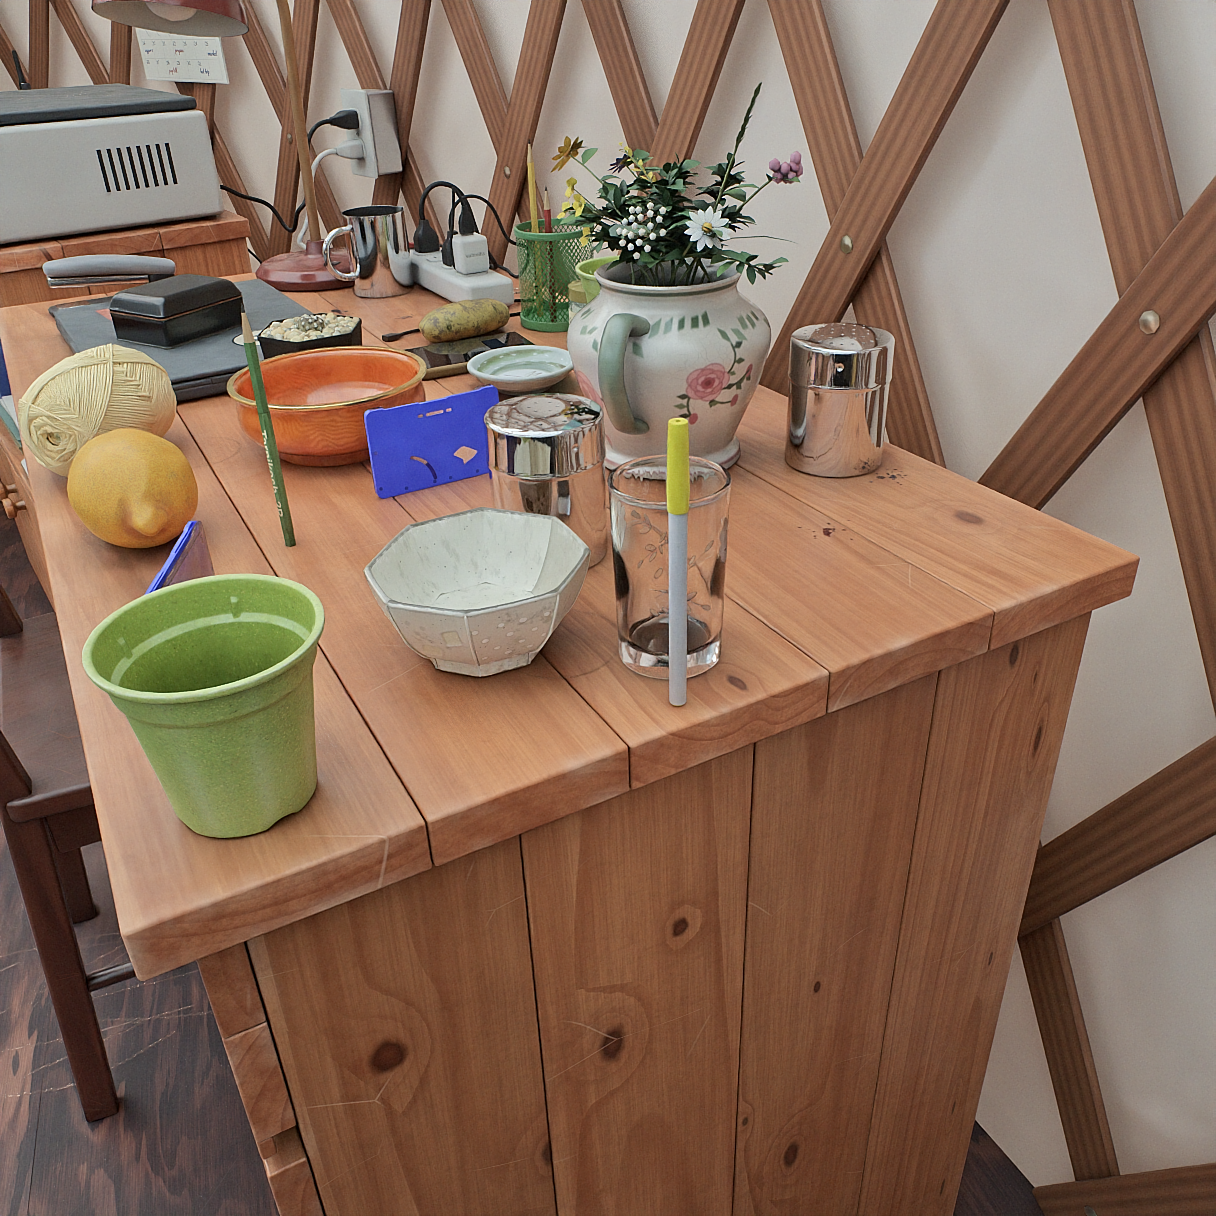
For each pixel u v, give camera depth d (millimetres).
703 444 746
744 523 694
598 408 624
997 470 845
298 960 473
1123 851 829
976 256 853
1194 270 656
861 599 605
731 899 612
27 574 2340
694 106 1044
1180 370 693
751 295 1112
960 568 632
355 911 477
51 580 657
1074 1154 992
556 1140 631
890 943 722
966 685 634
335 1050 509
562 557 576
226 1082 1225
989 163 818
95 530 660
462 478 772
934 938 749
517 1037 571
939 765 657
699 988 635
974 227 847
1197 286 657
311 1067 506
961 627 581
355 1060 518
